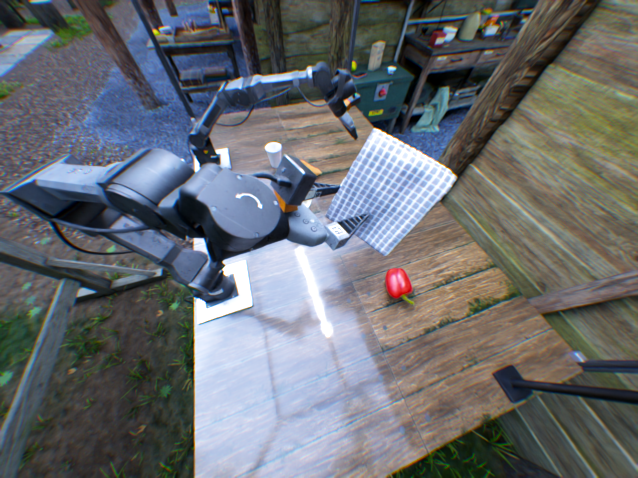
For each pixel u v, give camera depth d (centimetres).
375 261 67.4
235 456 42.7
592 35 49.1
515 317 58.3
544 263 68.6
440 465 99.9
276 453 43.0
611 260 54.8
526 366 51.9
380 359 52.3
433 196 29.6
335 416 46.2
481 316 58.3
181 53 226.8
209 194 15.0
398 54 222.3
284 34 186.7
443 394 48.6
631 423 59.1
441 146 243.3
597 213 54.7
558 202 61.6
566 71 53.8
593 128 52.0
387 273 59.9
